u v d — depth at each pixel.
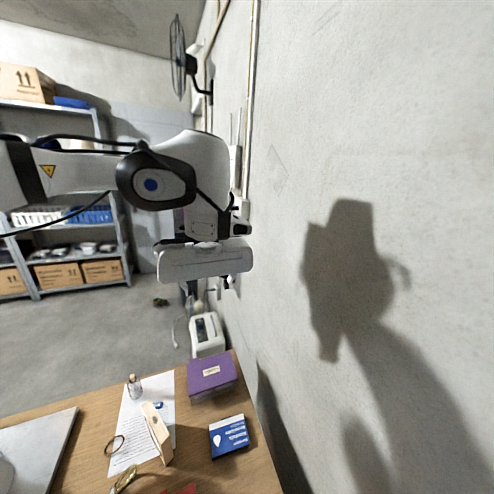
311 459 0.542
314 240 0.458
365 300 0.344
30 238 2.209
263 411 0.869
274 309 0.685
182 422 0.616
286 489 0.710
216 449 0.551
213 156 0.301
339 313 0.403
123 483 0.494
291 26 0.475
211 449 0.551
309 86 0.433
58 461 0.512
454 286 0.231
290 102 0.503
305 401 0.547
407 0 0.252
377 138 0.302
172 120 2.225
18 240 2.148
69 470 0.509
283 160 0.555
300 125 0.473
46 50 1.777
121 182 0.271
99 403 0.646
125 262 2.354
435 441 0.261
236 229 0.372
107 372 1.531
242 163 0.870
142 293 2.405
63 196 2.222
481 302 0.211
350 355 0.385
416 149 0.255
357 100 0.328
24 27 1.685
